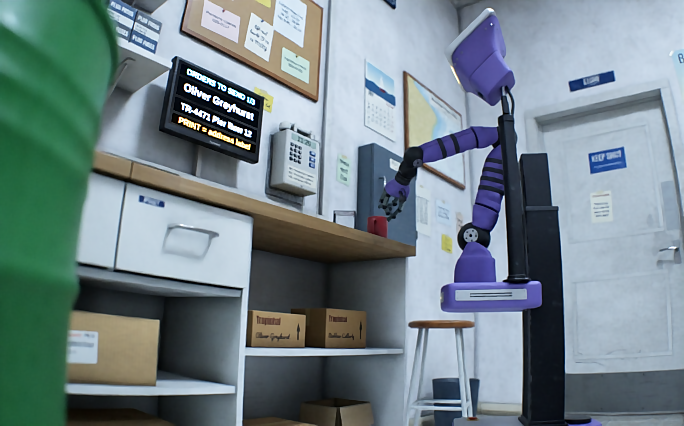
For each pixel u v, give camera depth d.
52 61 0.406
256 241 1.705
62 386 0.454
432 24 3.538
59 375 0.443
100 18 0.494
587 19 3.215
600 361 2.757
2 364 0.335
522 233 1.464
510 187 1.500
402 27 3.148
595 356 2.784
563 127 3.299
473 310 1.535
